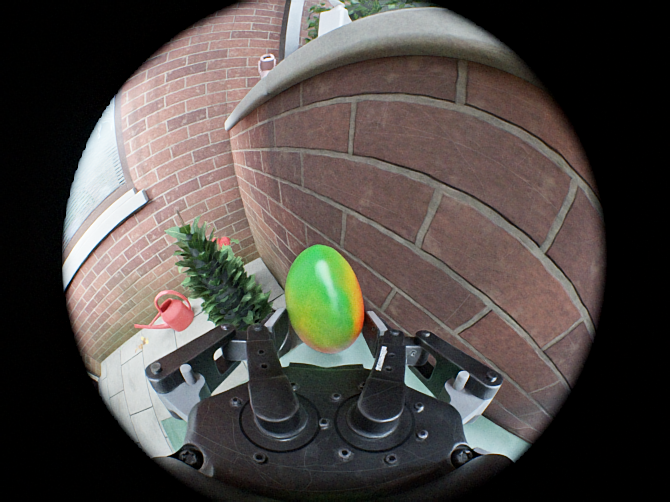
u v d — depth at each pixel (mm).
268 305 492
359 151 152
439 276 149
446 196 108
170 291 567
